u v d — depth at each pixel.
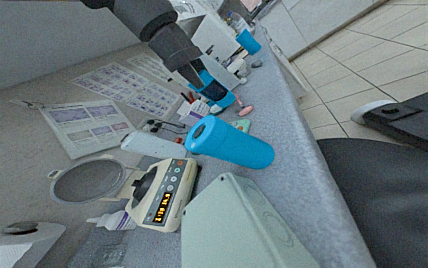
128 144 0.328
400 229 0.205
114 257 0.344
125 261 0.288
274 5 1.302
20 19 0.315
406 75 0.756
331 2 1.214
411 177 0.226
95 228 0.363
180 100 0.851
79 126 0.449
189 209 0.156
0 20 0.289
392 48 0.910
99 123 0.490
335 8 1.247
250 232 0.090
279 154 0.166
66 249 0.330
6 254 0.215
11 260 0.216
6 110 0.377
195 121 0.524
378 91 0.811
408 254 0.189
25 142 0.370
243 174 0.189
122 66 0.694
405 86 0.728
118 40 0.671
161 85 0.809
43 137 0.396
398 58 0.842
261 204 0.125
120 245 0.363
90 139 0.451
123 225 0.345
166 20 0.182
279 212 0.126
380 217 0.225
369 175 0.265
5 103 0.382
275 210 0.128
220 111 0.393
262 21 1.425
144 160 0.525
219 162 0.254
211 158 0.286
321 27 1.399
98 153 0.460
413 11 0.962
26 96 0.416
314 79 1.286
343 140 0.339
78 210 0.371
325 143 0.366
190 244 0.122
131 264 0.263
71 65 0.534
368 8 1.275
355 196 0.262
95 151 0.444
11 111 0.382
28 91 0.424
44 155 0.381
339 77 1.085
